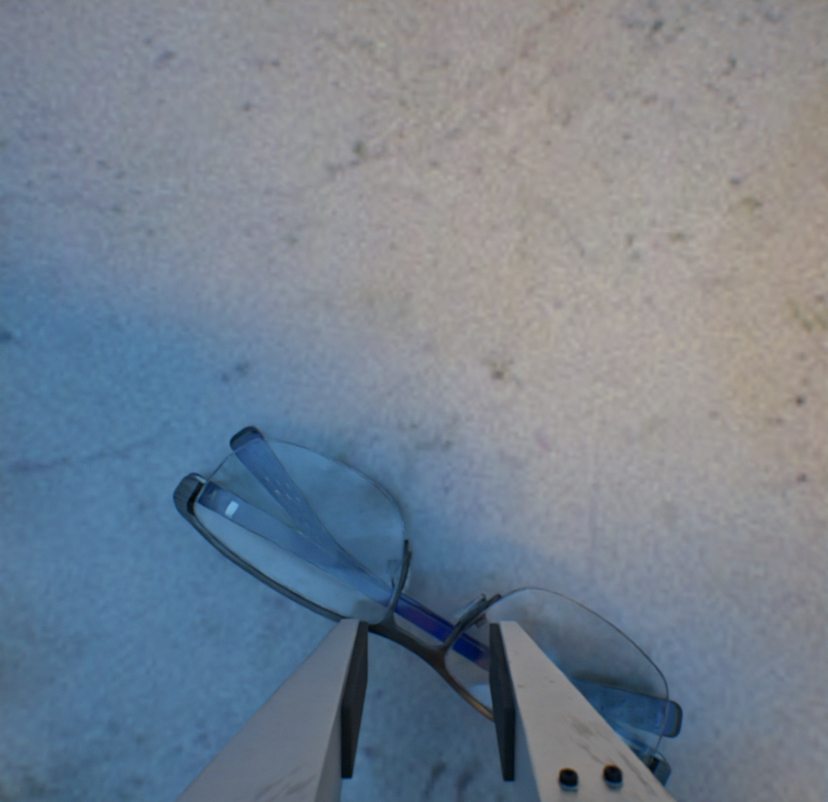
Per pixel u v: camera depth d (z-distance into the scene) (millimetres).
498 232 213
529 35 219
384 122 217
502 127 216
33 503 206
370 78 218
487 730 197
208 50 220
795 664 198
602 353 208
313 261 213
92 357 210
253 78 219
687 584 201
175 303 212
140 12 221
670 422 206
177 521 205
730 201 213
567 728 121
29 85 219
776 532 202
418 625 193
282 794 105
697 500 203
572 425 206
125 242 214
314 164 216
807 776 195
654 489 204
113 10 221
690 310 209
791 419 206
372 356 209
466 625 176
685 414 206
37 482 206
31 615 202
